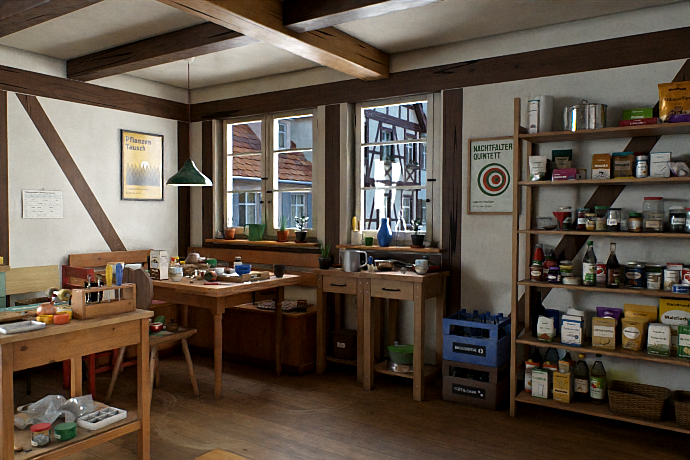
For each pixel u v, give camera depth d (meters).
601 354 3.198
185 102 5.296
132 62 3.850
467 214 3.780
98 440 2.401
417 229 3.947
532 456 2.771
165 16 3.330
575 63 3.384
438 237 3.983
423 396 3.606
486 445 2.900
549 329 3.221
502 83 3.640
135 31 3.610
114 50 3.958
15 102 4.004
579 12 3.236
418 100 4.047
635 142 3.212
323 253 4.135
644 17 3.173
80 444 2.332
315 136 4.579
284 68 4.527
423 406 3.478
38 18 2.975
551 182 3.157
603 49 3.295
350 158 4.385
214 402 3.536
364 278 3.787
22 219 4.062
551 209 3.485
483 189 3.720
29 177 4.097
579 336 3.126
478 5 3.132
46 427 2.288
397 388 3.831
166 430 3.081
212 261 4.534
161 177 5.073
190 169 4.118
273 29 3.025
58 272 4.208
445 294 3.874
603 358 3.336
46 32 3.637
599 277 3.212
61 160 4.296
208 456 2.704
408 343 4.074
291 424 3.175
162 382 3.945
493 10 3.209
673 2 3.076
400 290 3.633
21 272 3.996
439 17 3.328
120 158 4.725
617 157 3.135
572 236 3.418
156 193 5.031
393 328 4.074
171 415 3.308
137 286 3.400
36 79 4.124
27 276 4.026
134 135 4.826
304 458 2.739
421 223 3.973
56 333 2.209
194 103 5.306
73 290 2.409
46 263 4.216
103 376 4.082
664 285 2.972
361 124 4.329
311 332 4.233
